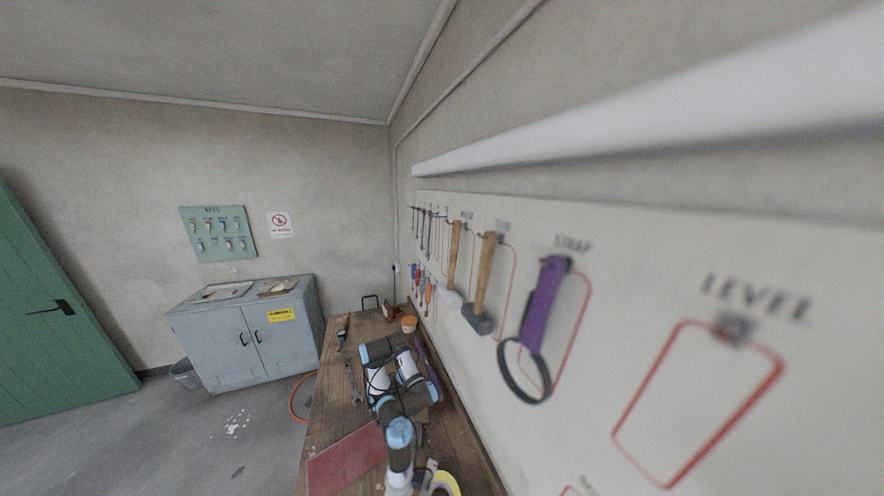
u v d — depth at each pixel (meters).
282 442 1.252
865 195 0.112
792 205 0.135
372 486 0.572
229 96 1.217
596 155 0.240
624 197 0.239
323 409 0.788
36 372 1.205
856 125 0.101
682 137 0.152
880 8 0.082
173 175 1.330
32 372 1.196
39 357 1.194
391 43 0.767
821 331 0.115
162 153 1.275
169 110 1.226
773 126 0.114
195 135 1.314
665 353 0.190
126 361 1.534
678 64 0.182
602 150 0.213
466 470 0.615
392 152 1.781
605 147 0.206
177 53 0.796
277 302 1.477
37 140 1.046
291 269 1.845
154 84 1.041
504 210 0.415
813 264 0.116
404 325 1.235
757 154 0.147
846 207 0.117
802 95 0.100
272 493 1.019
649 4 0.194
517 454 0.428
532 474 0.385
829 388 0.113
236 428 1.310
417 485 0.413
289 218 1.708
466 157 0.471
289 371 1.687
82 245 1.246
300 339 1.638
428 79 0.819
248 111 1.380
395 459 0.407
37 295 1.123
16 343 1.131
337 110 1.494
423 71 0.866
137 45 0.739
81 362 1.298
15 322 1.108
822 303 0.114
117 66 0.869
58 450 1.113
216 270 1.607
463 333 0.652
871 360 0.101
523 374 0.395
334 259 1.976
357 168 1.804
